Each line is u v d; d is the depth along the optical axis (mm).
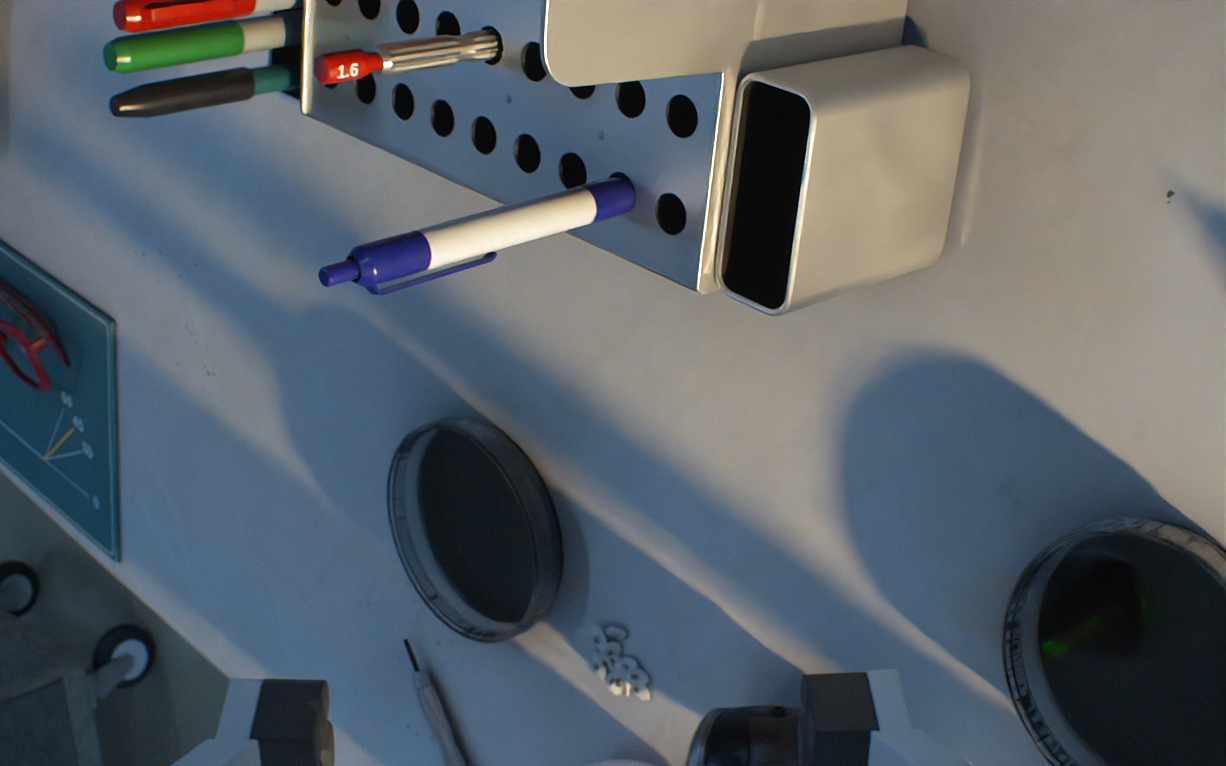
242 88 594
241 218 798
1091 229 495
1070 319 508
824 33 494
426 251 456
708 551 637
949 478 553
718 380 613
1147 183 479
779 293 497
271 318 800
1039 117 499
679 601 654
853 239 491
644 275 626
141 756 2793
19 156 942
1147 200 480
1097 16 477
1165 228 479
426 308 718
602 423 660
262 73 601
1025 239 512
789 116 492
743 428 610
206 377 853
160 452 904
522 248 668
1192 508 493
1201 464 488
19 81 923
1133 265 489
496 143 541
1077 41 484
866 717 263
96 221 896
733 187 486
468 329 702
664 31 447
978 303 529
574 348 661
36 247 951
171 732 2691
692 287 498
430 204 700
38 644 2580
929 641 574
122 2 552
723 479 623
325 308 768
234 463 854
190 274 841
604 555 677
